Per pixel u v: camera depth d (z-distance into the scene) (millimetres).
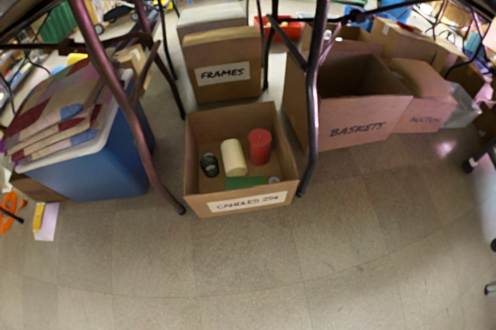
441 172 689
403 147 764
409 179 679
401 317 419
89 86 352
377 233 580
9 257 467
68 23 2188
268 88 961
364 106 582
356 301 473
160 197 669
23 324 312
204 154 737
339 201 648
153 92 989
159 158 757
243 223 620
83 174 475
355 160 732
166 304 482
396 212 613
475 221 545
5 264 440
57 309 407
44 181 457
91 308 441
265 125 756
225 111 666
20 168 361
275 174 705
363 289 490
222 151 697
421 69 683
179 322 455
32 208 623
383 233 578
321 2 267
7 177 667
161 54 1239
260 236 598
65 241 560
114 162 467
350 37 1131
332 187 677
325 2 265
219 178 701
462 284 422
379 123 668
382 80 701
